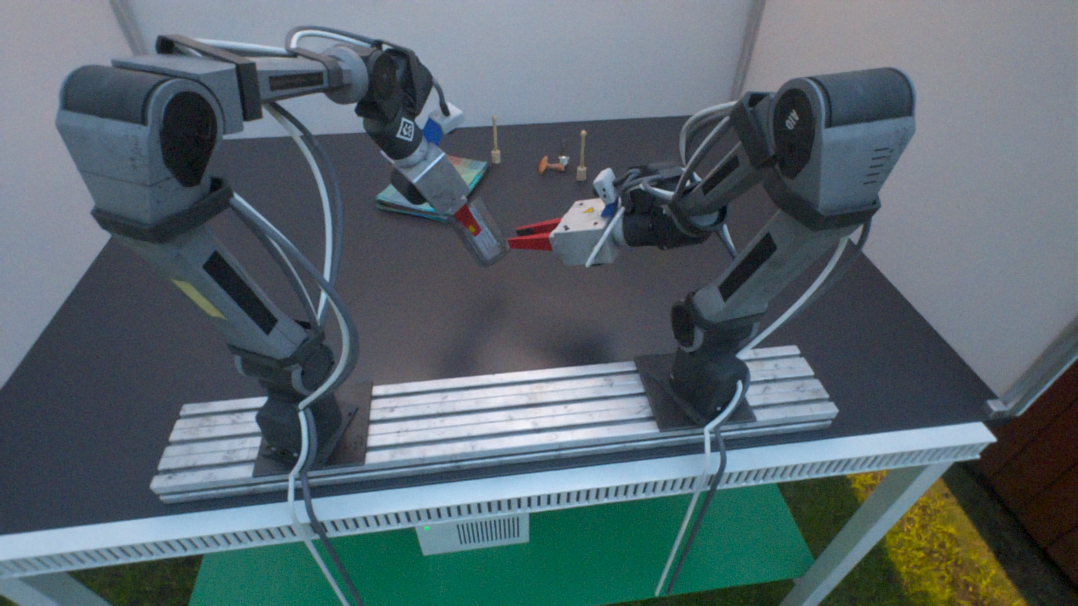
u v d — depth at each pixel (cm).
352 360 54.1
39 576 77.1
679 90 142.8
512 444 68.5
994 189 77.3
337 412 68.2
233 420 70.9
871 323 90.3
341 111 135.2
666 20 130.8
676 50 135.8
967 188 81.4
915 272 92.2
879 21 95.4
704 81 142.1
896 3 91.5
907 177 92.2
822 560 117.1
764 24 130.5
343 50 57.2
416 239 106.5
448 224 110.2
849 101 39.4
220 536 65.6
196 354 84.6
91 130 37.6
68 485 68.7
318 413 64.5
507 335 87.9
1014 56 73.0
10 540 64.0
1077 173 66.8
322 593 121.6
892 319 91.0
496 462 70.2
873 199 44.0
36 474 69.8
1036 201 71.8
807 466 72.9
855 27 101.2
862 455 72.7
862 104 39.7
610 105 143.1
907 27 89.6
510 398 73.7
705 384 67.7
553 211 113.8
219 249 46.0
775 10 125.6
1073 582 142.1
